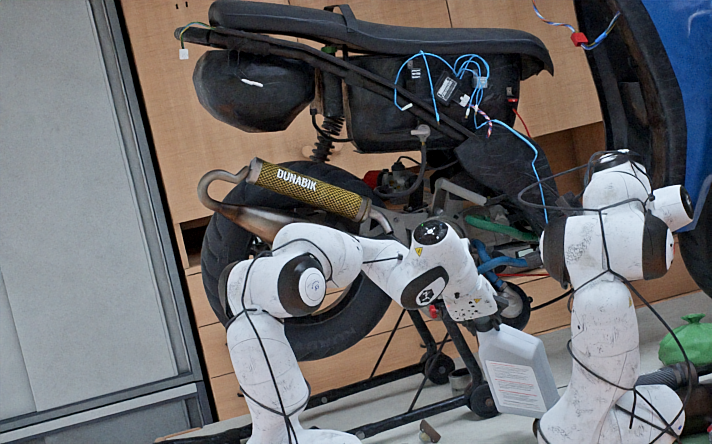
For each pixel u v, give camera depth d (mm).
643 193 2709
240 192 3725
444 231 3122
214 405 4933
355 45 3812
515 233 3816
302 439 2879
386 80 3630
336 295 4920
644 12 3790
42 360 4736
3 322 4713
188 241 5186
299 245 2885
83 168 4700
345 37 3629
